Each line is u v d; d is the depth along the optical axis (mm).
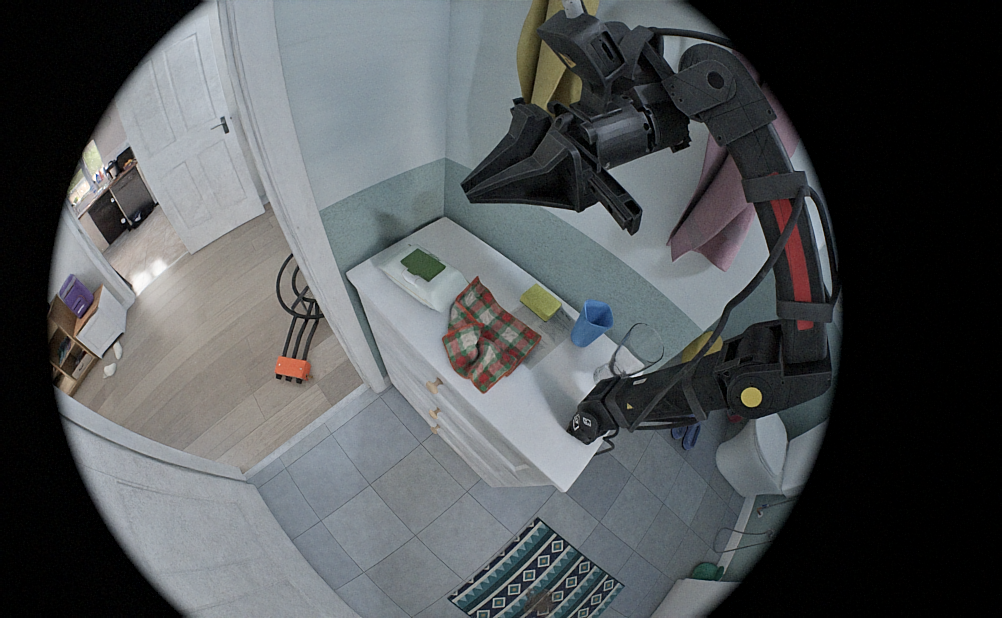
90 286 1071
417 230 804
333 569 835
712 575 514
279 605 452
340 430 1218
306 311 1585
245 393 1276
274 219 2134
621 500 1013
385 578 837
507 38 336
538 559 882
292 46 254
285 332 1505
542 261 647
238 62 216
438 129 593
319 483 1065
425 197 733
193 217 1708
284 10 191
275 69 259
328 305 738
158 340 1404
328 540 915
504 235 695
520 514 1020
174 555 281
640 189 364
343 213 582
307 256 576
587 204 177
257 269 1790
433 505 1047
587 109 146
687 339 426
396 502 1047
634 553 835
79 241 801
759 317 1012
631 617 600
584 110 147
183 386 1244
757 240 228
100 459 239
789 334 101
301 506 991
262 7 158
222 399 1239
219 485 740
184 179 1432
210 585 303
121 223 2280
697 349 1325
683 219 312
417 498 1062
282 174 408
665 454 1119
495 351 523
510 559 892
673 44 159
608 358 556
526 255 677
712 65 65
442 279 587
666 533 860
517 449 459
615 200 143
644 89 124
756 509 661
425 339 575
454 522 1004
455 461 1163
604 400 354
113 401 1055
